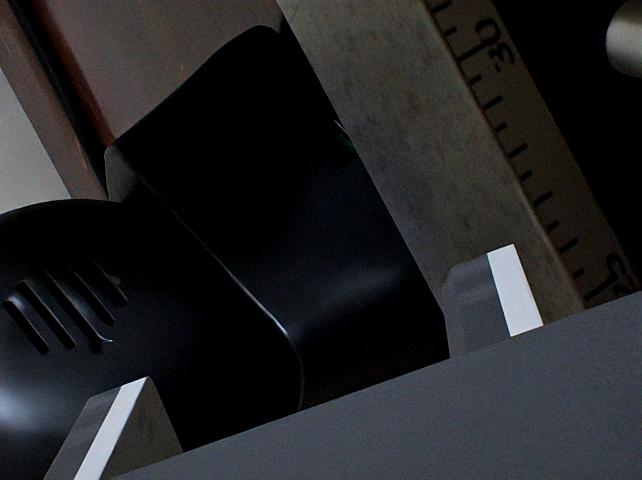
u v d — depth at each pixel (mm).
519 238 286
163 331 318
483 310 139
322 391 336
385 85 300
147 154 353
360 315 328
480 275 151
